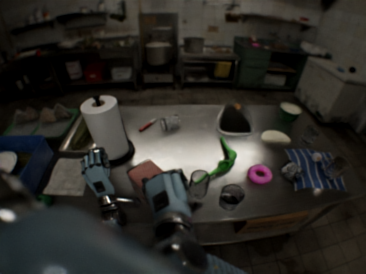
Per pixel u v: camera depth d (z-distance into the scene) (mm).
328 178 711
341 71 2016
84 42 2403
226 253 1138
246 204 648
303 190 687
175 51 3082
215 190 699
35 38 2598
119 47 2446
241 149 881
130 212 613
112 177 731
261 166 754
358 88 1932
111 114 643
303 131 1004
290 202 646
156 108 1148
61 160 779
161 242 227
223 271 223
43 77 2926
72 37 2720
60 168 742
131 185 706
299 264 1020
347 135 2225
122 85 3186
